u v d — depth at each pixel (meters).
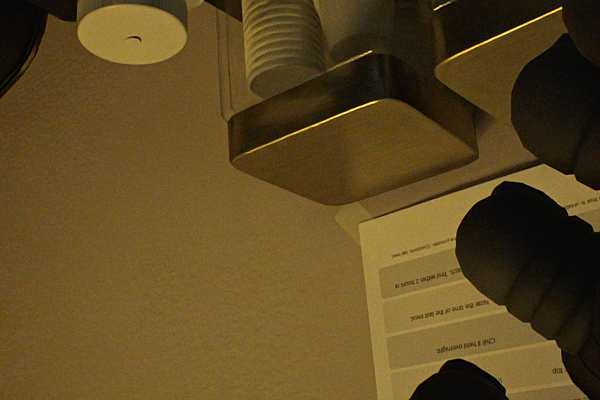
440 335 0.439
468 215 0.135
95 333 0.639
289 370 0.504
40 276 0.708
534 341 0.404
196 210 0.595
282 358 0.509
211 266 0.571
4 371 0.710
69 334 0.661
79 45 0.755
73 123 0.730
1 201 0.782
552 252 0.125
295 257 0.522
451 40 0.332
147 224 0.628
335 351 0.484
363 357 0.470
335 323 0.489
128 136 0.671
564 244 0.125
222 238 0.570
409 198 0.475
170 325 0.584
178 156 0.623
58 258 0.696
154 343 0.591
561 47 0.118
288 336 0.510
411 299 0.457
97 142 0.698
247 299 0.541
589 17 0.091
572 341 0.124
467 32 0.327
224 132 0.594
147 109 0.662
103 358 0.625
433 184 0.466
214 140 0.600
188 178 0.609
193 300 0.575
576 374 0.129
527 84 0.117
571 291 0.122
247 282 0.544
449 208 0.453
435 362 0.438
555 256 0.124
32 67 0.803
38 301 0.701
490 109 0.378
